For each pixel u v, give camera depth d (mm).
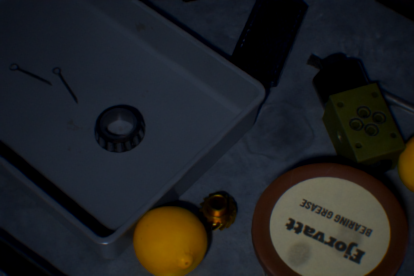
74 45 916
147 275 785
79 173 836
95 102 878
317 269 700
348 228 718
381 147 796
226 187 830
